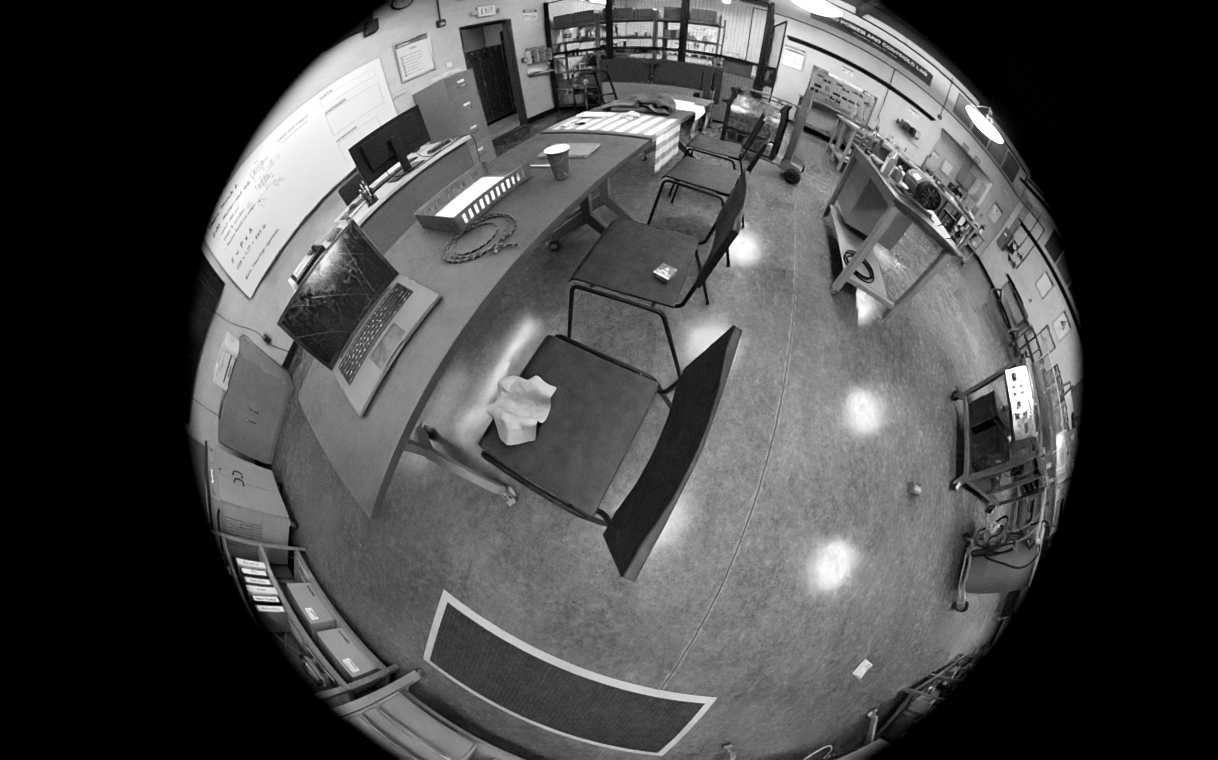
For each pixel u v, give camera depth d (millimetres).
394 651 565
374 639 558
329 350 414
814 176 2387
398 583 792
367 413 412
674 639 795
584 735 486
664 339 1346
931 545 803
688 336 1355
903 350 1367
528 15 1191
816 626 751
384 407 419
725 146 1544
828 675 572
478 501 1023
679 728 519
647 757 391
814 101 2781
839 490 1035
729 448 1136
